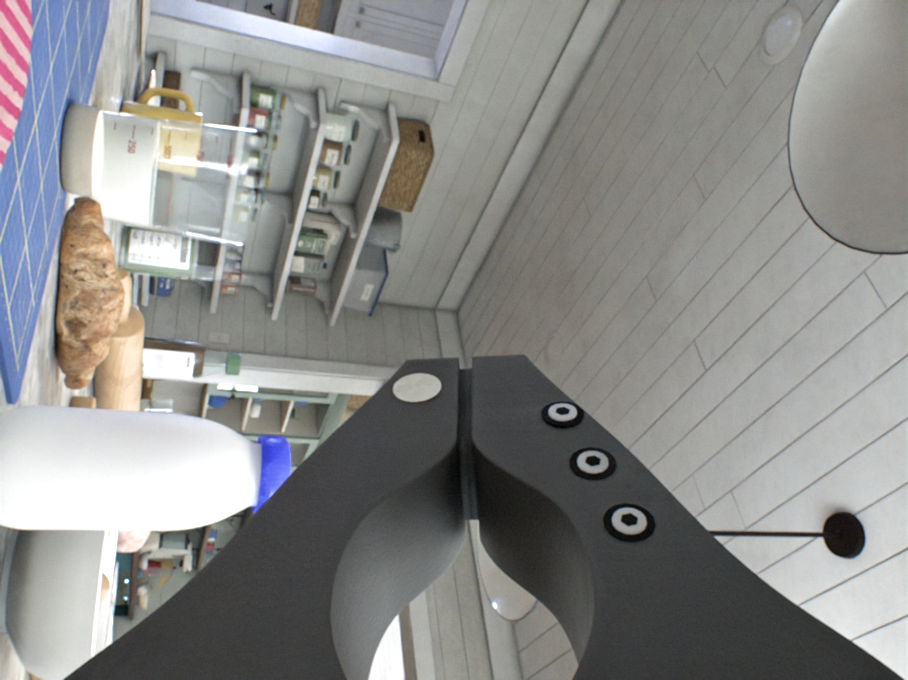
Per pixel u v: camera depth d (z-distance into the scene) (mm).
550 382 111
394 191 3783
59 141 518
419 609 3687
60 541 482
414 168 3683
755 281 2433
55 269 576
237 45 3306
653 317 2933
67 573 473
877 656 1902
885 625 1899
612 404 3143
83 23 568
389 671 5589
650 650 73
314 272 4211
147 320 4169
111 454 390
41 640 474
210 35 3253
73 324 598
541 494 92
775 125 2417
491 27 3429
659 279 2920
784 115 2384
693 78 2842
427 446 100
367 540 92
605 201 3353
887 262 1985
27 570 478
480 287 4641
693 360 2683
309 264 4152
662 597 78
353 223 4077
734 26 2651
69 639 471
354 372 4418
